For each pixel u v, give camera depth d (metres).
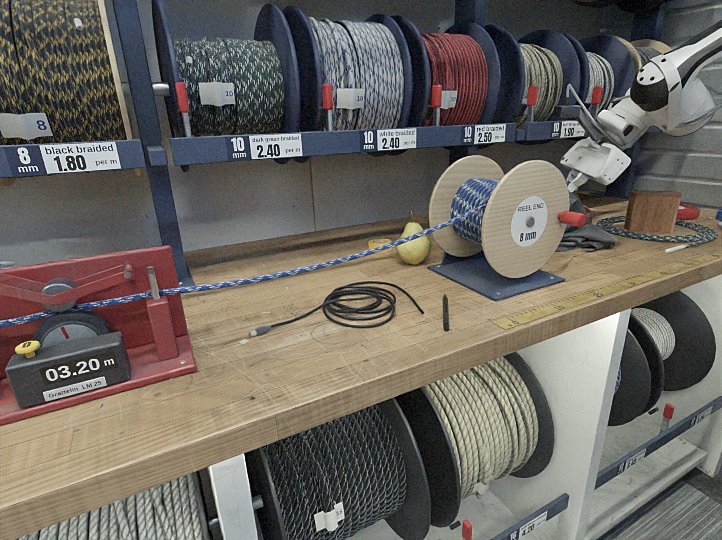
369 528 1.200
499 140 0.948
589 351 0.898
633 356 1.201
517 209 0.704
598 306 0.705
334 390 0.493
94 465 0.395
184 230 1.043
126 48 0.710
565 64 1.102
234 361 0.560
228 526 0.521
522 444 1.011
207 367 0.548
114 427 0.444
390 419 0.926
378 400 0.526
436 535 1.173
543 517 0.988
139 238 1.000
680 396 1.473
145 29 0.891
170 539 0.699
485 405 0.977
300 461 0.848
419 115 0.920
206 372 0.537
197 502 0.694
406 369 0.534
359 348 0.582
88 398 0.484
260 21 0.860
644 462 1.394
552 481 1.065
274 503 0.724
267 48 0.797
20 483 0.377
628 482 1.321
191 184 1.021
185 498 0.747
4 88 0.579
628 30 1.457
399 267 0.894
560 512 1.060
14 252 0.894
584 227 0.985
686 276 0.825
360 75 0.821
